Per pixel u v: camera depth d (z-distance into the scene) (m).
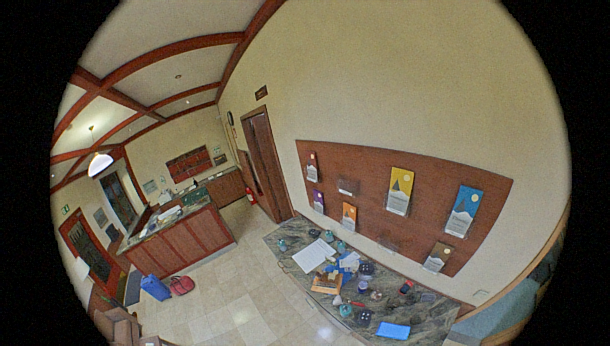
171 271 1.554
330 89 0.655
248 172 2.397
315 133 0.890
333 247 1.135
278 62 0.828
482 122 0.229
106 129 0.651
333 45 0.503
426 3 0.128
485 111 0.204
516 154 0.142
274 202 2.667
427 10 0.149
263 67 0.984
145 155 2.205
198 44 0.641
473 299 0.298
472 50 0.133
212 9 0.373
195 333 0.799
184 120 2.749
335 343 0.865
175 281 1.349
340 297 0.706
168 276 1.501
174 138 2.692
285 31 0.632
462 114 0.280
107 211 1.320
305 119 0.902
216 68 1.400
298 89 0.821
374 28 0.335
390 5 0.222
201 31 0.555
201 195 3.245
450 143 0.355
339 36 0.454
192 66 1.035
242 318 1.179
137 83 0.586
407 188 0.540
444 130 0.357
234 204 3.794
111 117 0.594
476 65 0.154
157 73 0.715
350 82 0.557
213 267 1.937
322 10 0.405
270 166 2.394
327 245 1.161
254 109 1.413
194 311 1.122
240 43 0.959
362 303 0.667
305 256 1.095
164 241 1.485
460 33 0.126
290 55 0.720
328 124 0.777
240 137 2.354
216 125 3.369
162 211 2.511
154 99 1.184
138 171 2.120
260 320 1.176
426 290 0.583
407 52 0.315
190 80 1.357
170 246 1.561
